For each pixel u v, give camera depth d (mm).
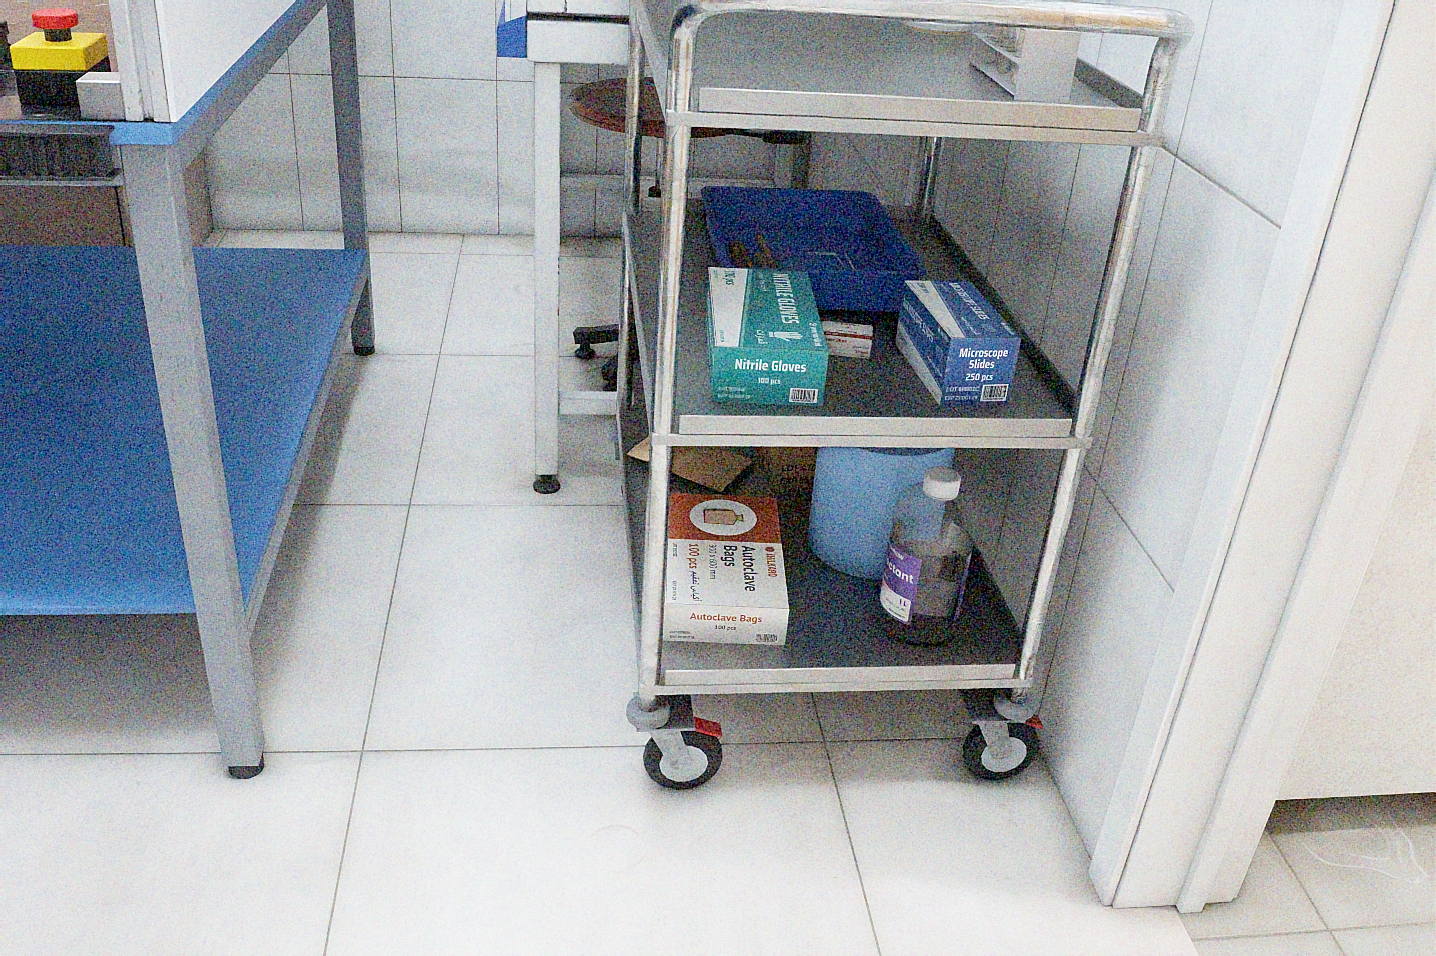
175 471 1316
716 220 1705
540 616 1866
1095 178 1511
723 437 1298
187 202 2952
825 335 1477
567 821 1514
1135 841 1395
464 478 2196
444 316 2799
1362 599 1370
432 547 2004
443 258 3108
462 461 2247
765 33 1476
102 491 1650
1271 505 1178
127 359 1994
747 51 1377
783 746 1656
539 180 1899
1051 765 1639
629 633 1845
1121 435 1441
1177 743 1322
